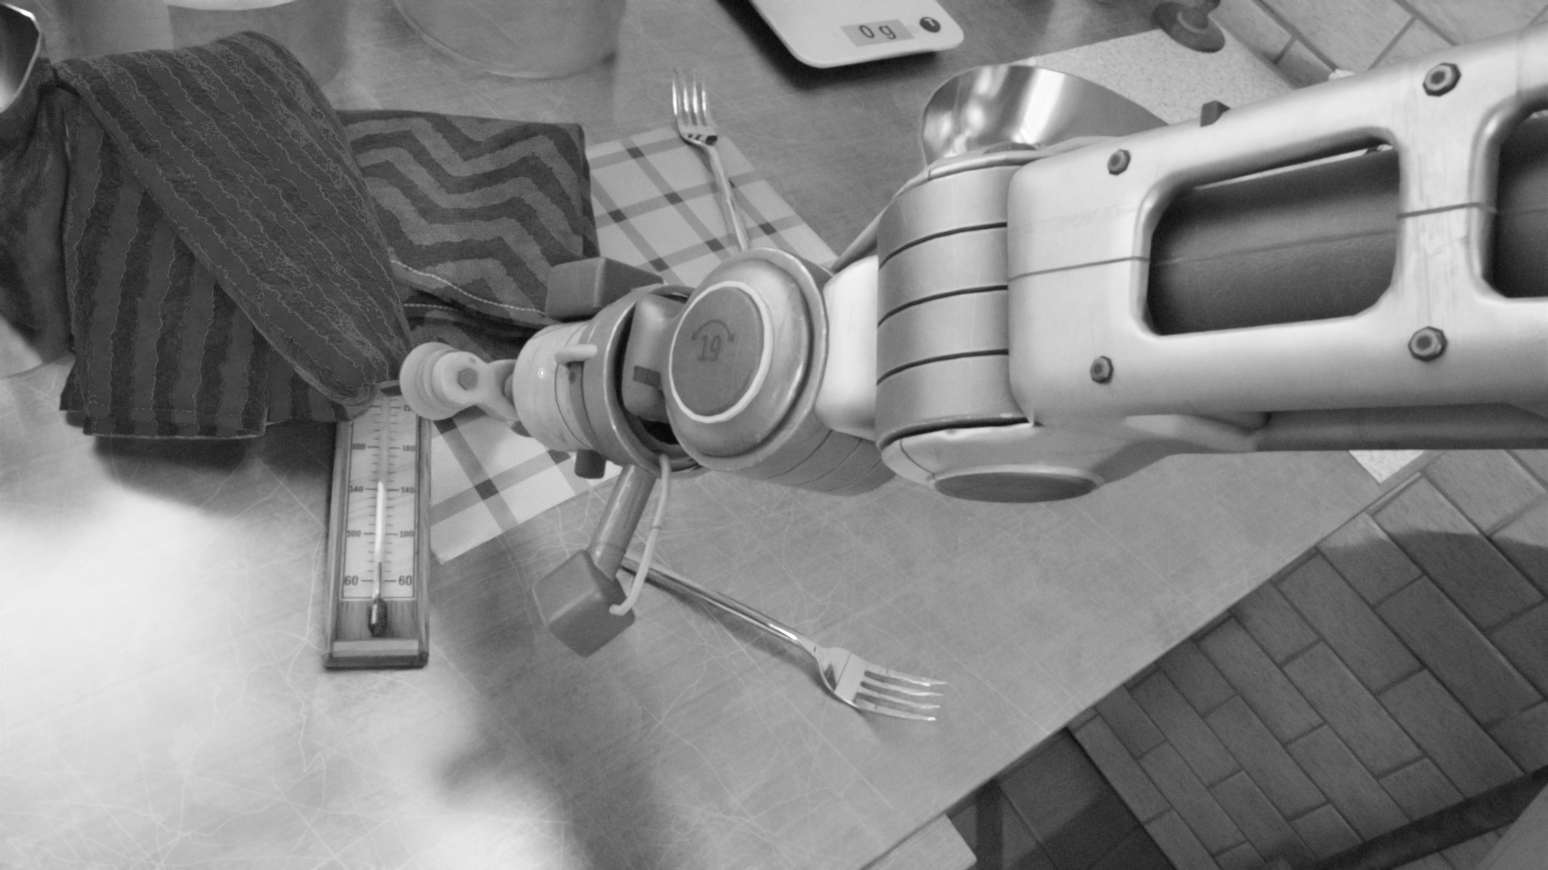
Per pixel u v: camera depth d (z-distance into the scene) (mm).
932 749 545
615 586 387
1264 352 209
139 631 473
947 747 548
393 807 461
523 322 572
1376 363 192
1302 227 216
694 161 748
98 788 434
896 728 546
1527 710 1100
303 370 482
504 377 474
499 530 547
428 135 644
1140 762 1543
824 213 757
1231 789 1430
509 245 602
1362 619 1208
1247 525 697
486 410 475
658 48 813
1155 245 243
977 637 591
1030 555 634
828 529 605
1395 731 1220
